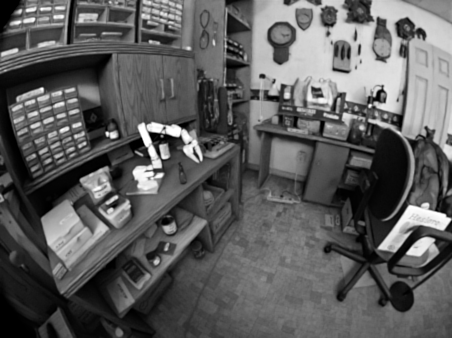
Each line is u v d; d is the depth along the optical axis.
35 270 0.238
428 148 0.421
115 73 0.458
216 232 1.080
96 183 0.421
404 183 0.364
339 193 1.451
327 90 1.101
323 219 1.294
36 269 0.246
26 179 0.229
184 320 0.564
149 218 0.440
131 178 0.628
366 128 1.197
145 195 0.533
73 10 0.180
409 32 0.615
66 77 0.390
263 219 1.321
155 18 0.517
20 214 0.233
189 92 0.903
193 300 0.684
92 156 0.458
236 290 0.767
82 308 0.291
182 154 0.875
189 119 0.970
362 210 0.627
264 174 1.799
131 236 0.376
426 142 0.444
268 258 0.979
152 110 0.696
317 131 1.278
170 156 0.848
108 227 0.368
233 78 1.377
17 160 0.193
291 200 1.496
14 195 0.153
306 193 1.466
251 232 1.192
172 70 0.730
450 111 0.649
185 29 0.970
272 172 1.989
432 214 0.313
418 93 0.810
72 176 0.518
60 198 0.416
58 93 0.278
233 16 0.989
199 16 0.941
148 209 0.469
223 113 1.197
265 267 0.915
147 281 0.469
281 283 0.805
